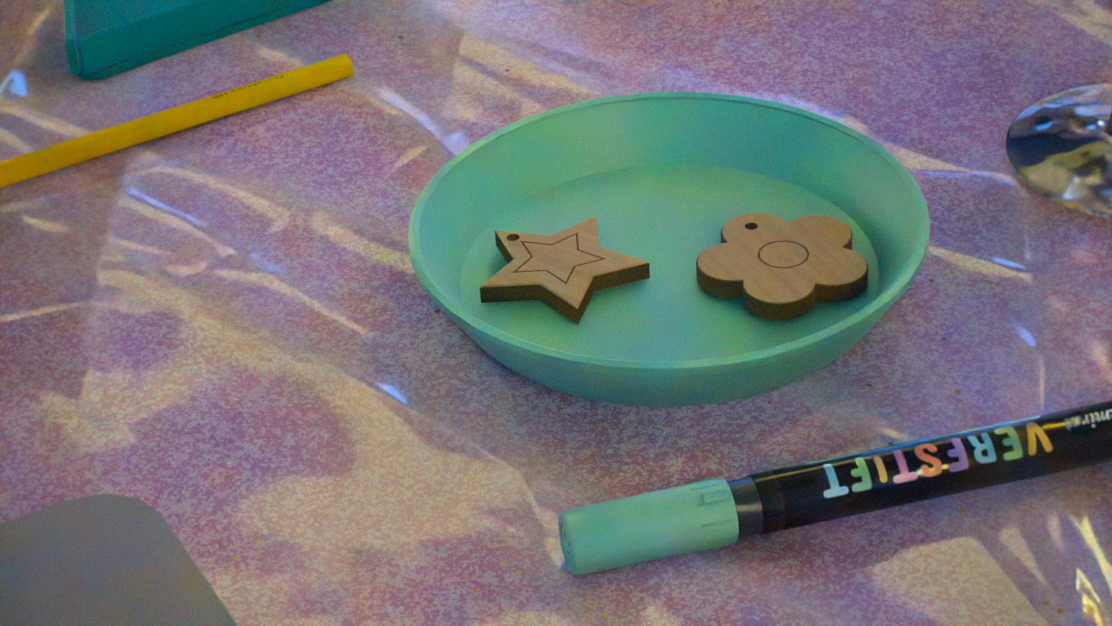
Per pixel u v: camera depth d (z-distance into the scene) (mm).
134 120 636
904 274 537
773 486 487
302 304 572
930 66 653
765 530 488
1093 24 669
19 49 686
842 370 540
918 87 644
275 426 532
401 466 518
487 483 512
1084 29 667
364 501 509
